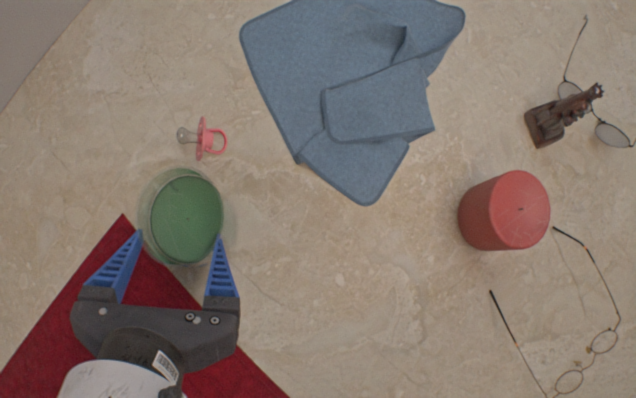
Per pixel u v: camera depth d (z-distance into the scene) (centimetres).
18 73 45.8
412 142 47.0
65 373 43.0
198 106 47.2
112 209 45.8
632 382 43.7
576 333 44.5
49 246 45.2
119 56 48.0
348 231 45.8
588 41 49.1
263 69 47.7
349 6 48.2
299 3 48.7
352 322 44.6
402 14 48.8
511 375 43.9
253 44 48.1
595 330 44.5
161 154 46.6
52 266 44.9
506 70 48.3
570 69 48.5
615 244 45.8
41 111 47.1
